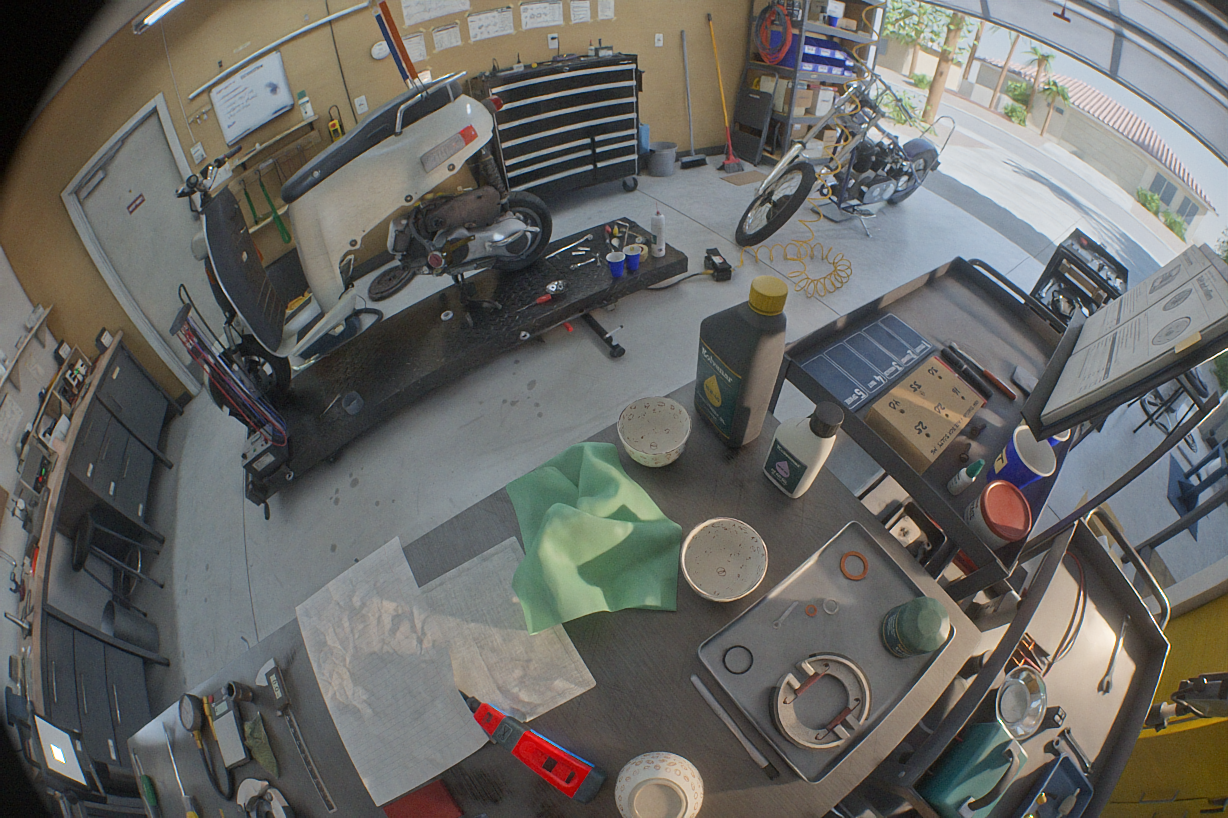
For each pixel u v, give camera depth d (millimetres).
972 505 500
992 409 635
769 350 417
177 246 1089
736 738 366
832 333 707
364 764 304
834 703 382
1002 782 271
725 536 468
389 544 468
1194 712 240
